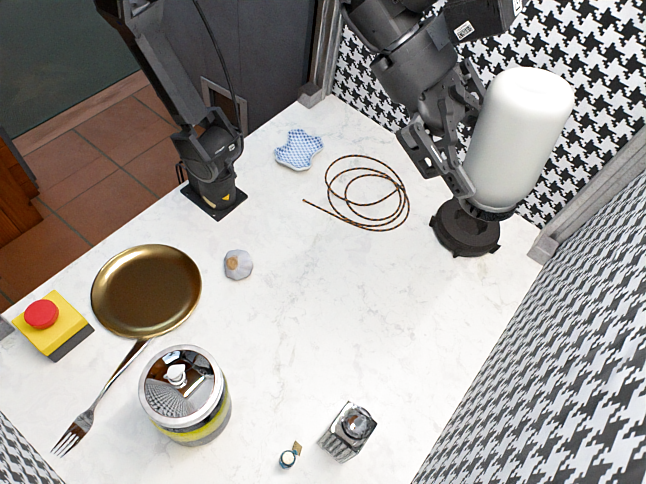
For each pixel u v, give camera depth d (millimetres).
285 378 676
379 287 777
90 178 1888
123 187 1886
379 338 729
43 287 700
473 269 821
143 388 482
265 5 1412
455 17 352
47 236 1726
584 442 293
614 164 675
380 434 653
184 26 1674
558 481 289
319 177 886
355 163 917
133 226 776
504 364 608
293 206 842
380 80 434
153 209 799
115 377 632
